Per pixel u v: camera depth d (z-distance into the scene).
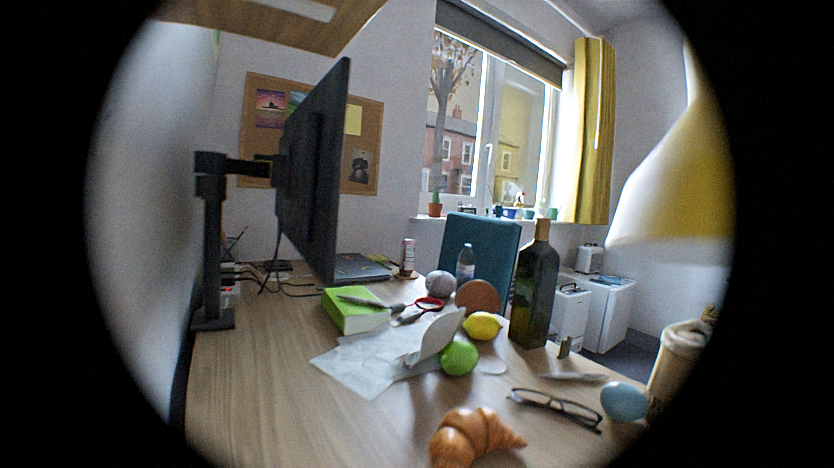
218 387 0.381
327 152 0.408
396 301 0.802
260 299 0.720
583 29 1.861
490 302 0.700
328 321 0.646
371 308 0.647
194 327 0.515
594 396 0.428
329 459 0.293
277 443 0.304
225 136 0.992
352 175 1.256
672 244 0.177
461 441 0.290
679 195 0.098
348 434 0.336
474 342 0.607
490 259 1.073
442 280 0.843
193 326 0.517
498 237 1.056
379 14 1.253
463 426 0.309
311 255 0.464
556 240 2.205
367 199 1.319
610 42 2.231
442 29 1.557
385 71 1.301
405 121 1.384
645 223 0.109
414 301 0.813
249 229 1.069
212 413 0.328
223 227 1.019
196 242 0.749
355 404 0.393
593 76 1.885
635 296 2.044
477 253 1.139
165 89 0.339
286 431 0.326
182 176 0.519
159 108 0.324
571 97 2.213
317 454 0.298
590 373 0.475
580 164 1.928
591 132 1.901
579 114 1.940
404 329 0.641
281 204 0.648
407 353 0.495
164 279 0.395
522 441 0.315
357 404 0.394
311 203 0.449
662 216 0.102
